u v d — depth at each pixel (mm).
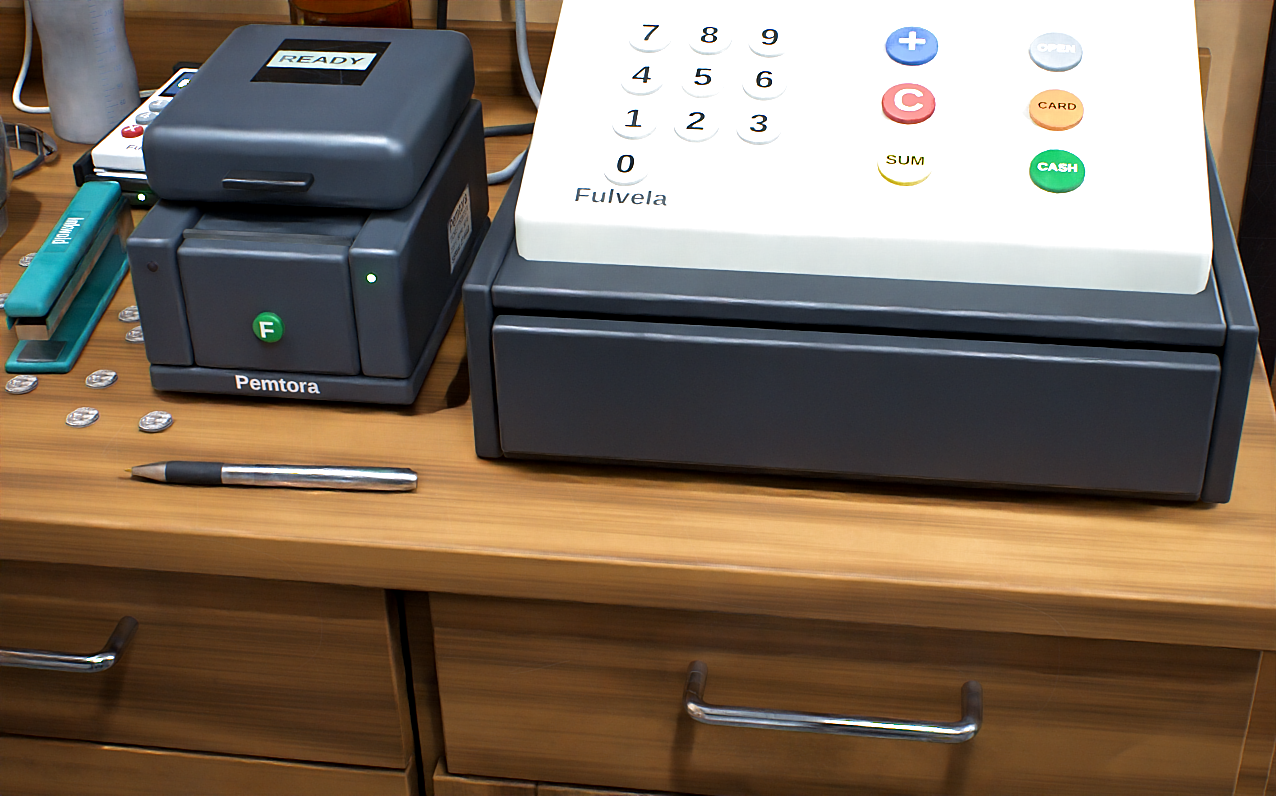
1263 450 918
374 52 1002
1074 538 859
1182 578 833
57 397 978
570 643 901
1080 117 882
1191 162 865
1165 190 855
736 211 864
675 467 903
